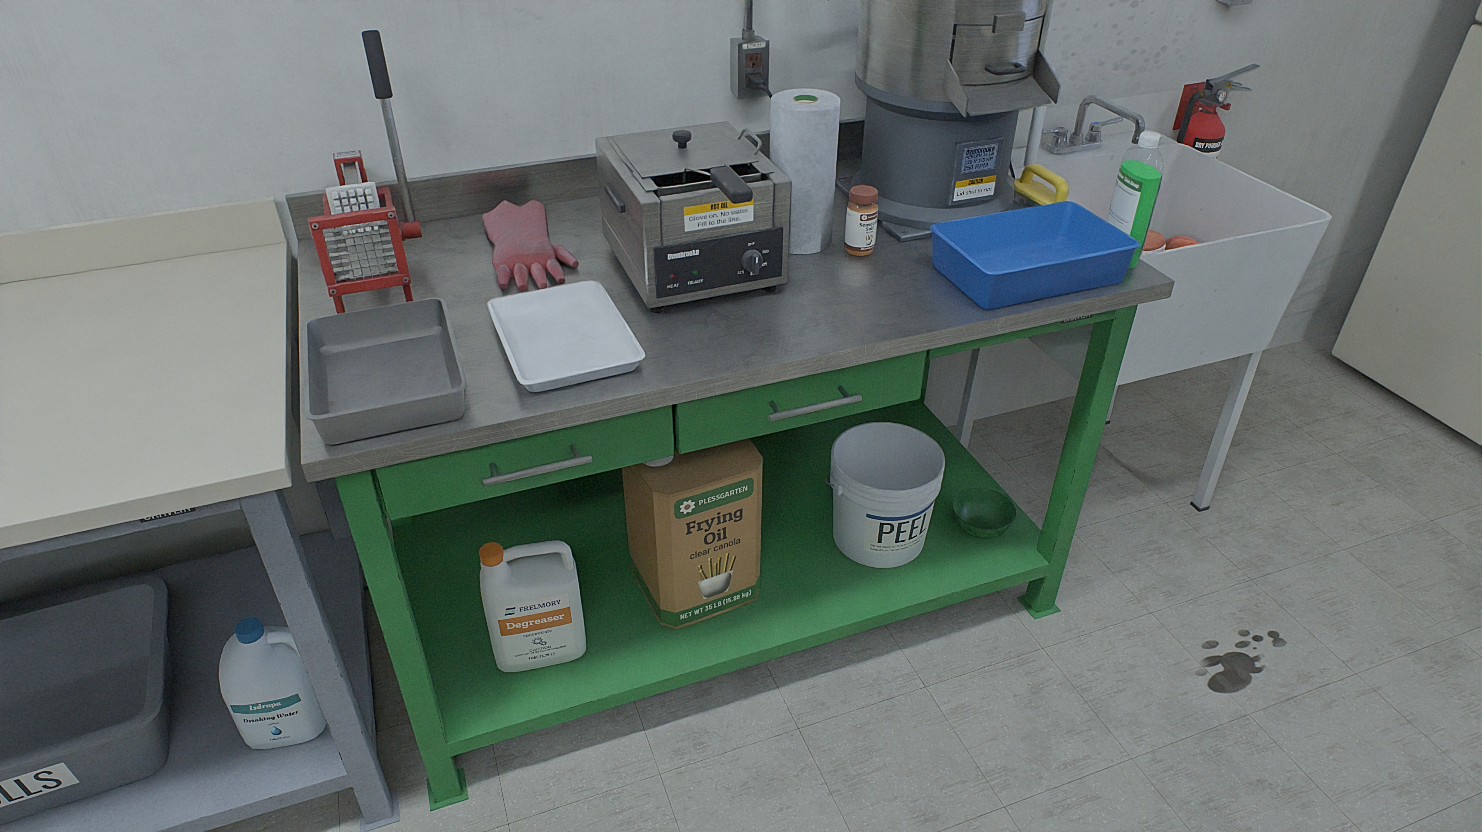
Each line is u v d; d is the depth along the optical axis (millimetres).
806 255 1839
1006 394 2902
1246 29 2463
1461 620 2266
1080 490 2073
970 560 2195
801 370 1555
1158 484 2669
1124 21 2319
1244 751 1981
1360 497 2623
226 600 2099
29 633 1849
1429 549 2459
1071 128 2439
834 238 1899
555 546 1825
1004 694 2097
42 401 1450
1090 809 1876
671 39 1956
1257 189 2238
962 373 2785
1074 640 2219
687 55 1986
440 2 1769
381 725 2035
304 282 1754
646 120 2032
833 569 2172
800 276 1770
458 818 1863
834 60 2108
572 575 1854
